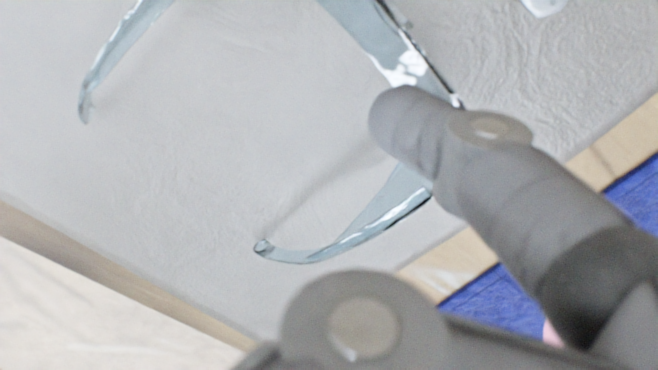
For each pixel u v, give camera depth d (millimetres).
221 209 274
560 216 75
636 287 61
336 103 237
